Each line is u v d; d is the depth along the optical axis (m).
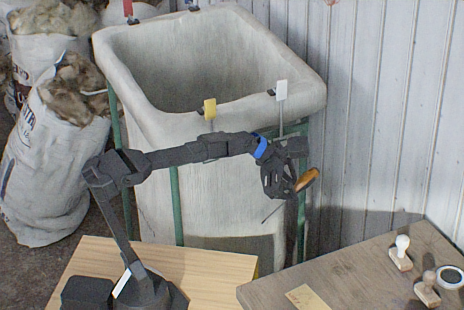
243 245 2.267
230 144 1.744
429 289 1.673
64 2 3.158
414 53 1.829
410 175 1.986
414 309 1.675
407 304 1.687
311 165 2.509
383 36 1.928
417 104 1.873
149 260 2.047
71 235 3.066
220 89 2.518
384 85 1.985
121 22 3.118
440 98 1.776
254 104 1.969
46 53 3.010
